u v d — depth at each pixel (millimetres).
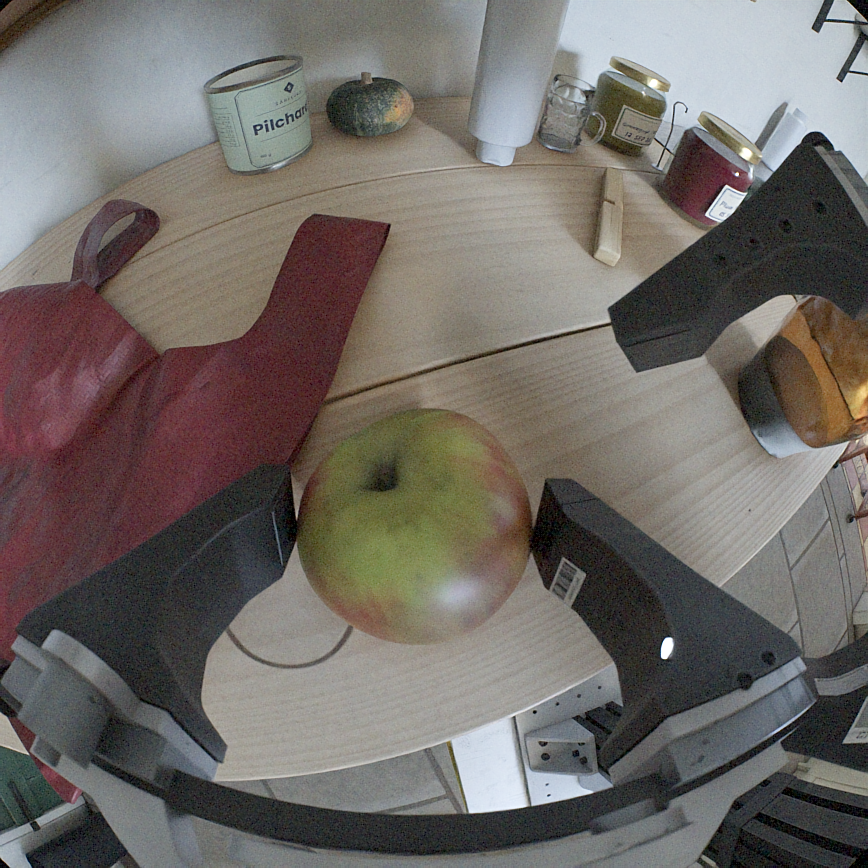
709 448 179
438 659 139
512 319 195
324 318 175
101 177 223
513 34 133
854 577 903
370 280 198
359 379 177
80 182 210
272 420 156
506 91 176
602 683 389
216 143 255
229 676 128
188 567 66
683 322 68
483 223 220
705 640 53
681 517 165
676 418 183
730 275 60
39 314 132
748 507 169
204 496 132
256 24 163
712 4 138
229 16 143
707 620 57
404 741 125
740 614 57
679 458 175
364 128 233
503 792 339
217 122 185
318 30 193
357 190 226
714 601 62
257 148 209
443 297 196
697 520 165
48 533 120
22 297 129
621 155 284
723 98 306
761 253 55
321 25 189
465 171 241
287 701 127
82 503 133
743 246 57
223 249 203
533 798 327
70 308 141
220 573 77
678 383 191
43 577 109
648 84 201
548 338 196
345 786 671
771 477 176
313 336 175
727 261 60
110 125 179
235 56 187
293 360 175
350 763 119
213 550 74
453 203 225
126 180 246
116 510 123
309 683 131
